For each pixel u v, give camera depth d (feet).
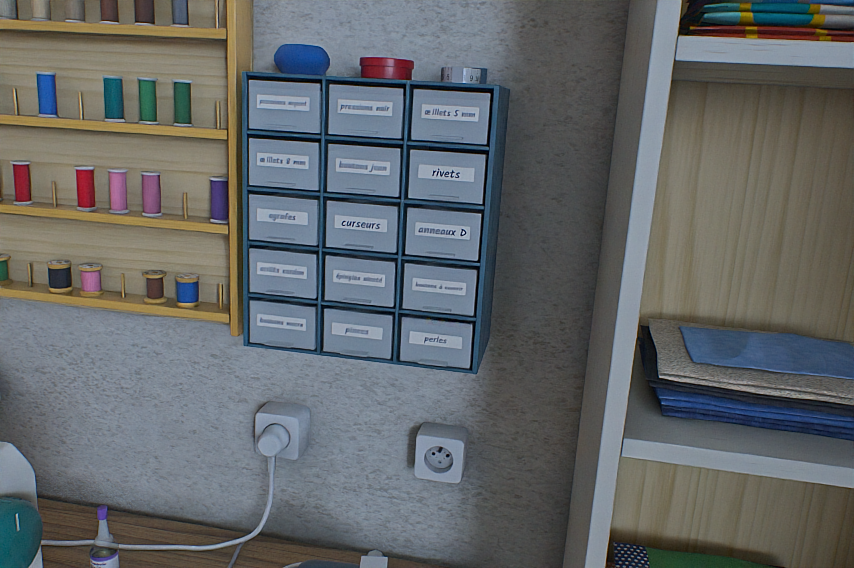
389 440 3.272
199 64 3.001
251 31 2.930
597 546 2.054
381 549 3.415
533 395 3.092
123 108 3.043
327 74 2.937
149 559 3.210
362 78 2.476
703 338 2.398
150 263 3.262
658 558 2.768
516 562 3.296
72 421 3.579
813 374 2.113
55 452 3.643
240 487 3.483
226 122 3.038
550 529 3.225
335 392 3.267
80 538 3.329
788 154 2.598
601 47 2.718
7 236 3.370
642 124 1.769
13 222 3.346
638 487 3.003
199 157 3.098
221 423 3.419
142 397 3.469
